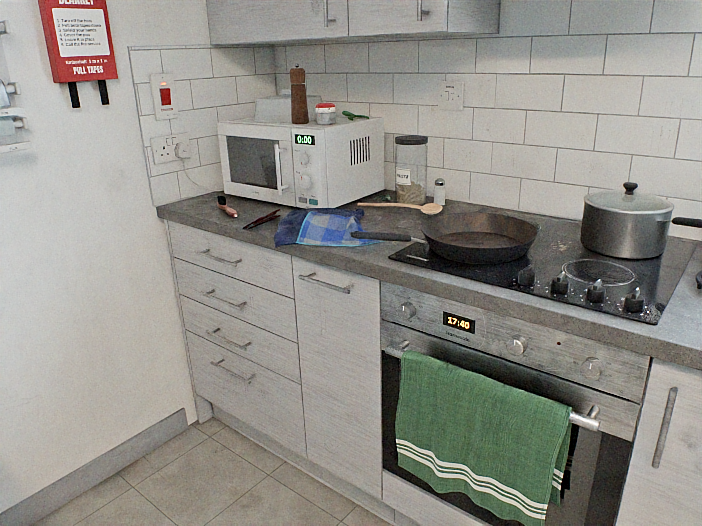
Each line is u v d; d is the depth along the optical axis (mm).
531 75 1484
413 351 1220
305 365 1570
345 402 1505
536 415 1033
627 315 961
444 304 1183
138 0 1608
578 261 1212
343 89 1911
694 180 1309
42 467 1673
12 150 1347
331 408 1554
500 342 1121
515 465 1107
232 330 1762
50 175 1517
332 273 1379
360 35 1431
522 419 1058
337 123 1645
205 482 1831
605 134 1409
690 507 964
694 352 861
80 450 1769
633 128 1362
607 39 1336
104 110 1601
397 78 1758
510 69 1516
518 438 1081
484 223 1413
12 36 1364
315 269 1415
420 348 1267
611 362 980
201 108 1861
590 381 1018
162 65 1711
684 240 1341
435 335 1226
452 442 1193
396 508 1507
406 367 1223
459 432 1177
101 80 1551
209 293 1740
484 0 1404
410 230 1475
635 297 962
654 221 1178
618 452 1024
